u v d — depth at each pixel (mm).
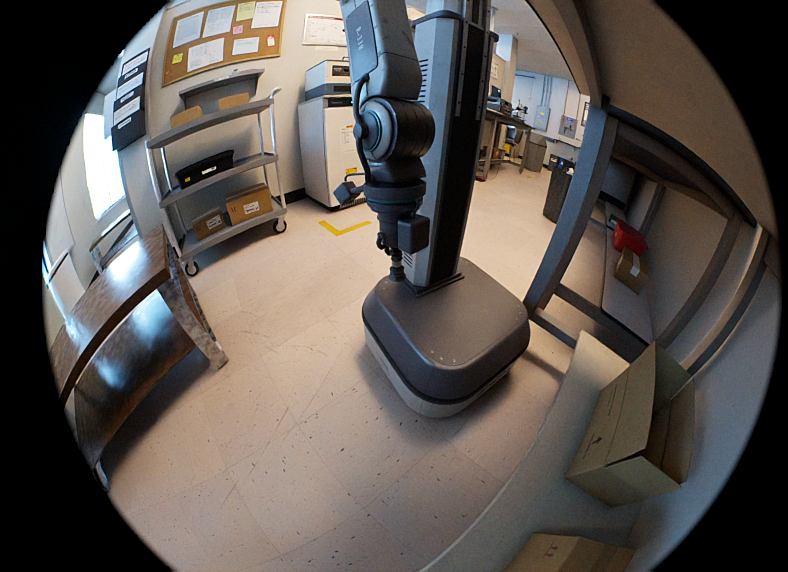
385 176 202
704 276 312
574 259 1370
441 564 184
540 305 923
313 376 670
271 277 1018
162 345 456
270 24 641
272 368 665
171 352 451
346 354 749
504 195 2268
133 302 274
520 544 198
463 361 469
